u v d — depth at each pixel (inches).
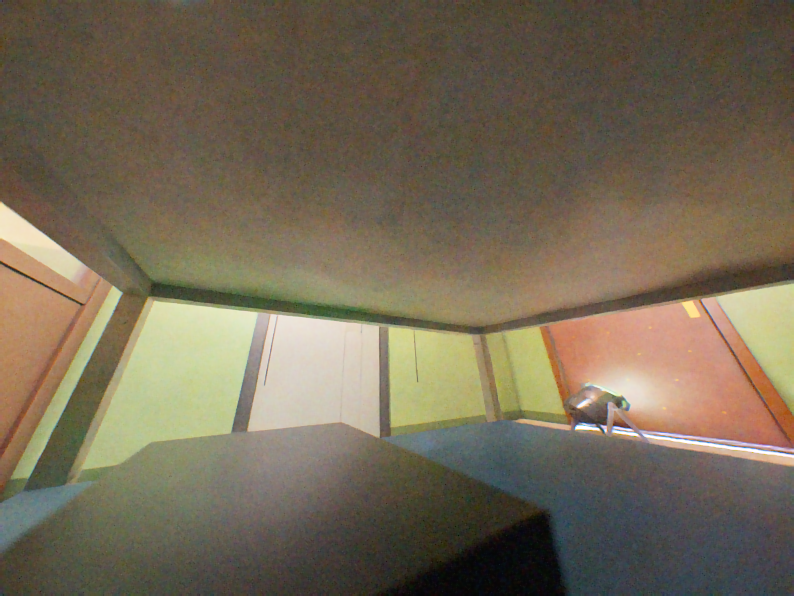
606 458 21.76
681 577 8.93
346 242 17.05
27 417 28.53
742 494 15.07
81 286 32.79
